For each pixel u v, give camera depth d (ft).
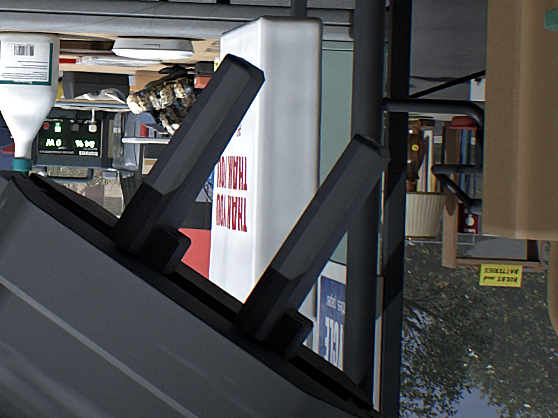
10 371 1.477
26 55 8.824
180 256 1.526
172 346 1.419
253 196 5.394
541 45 3.902
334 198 1.430
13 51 8.839
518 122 3.902
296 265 1.429
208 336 1.408
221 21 8.517
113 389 1.443
